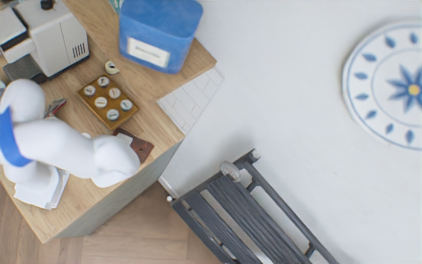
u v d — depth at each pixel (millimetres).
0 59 848
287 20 431
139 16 434
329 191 615
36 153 368
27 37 659
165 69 533
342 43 385
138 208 1680
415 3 272
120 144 524
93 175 507
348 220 623
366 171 496
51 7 694
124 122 938
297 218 615
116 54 526
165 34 440
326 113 490
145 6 448
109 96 949
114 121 920
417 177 413
